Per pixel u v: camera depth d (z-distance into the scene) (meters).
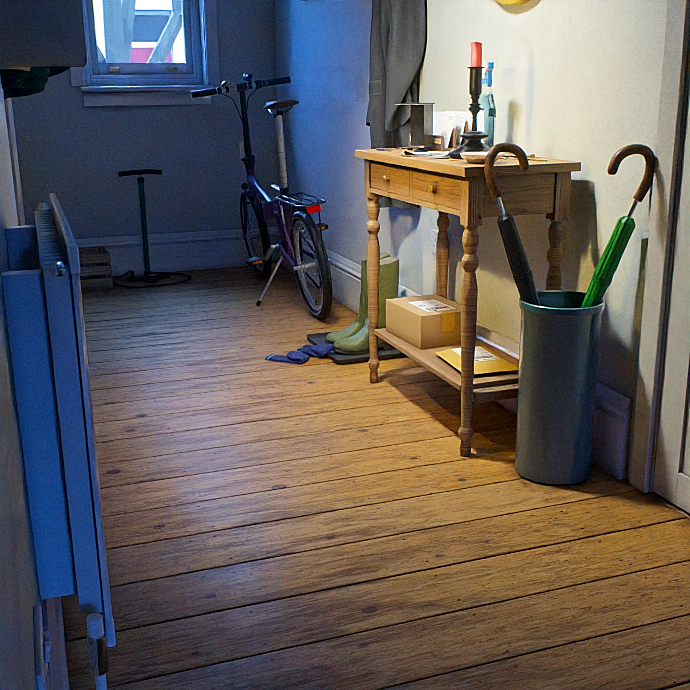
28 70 1.335
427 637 1.674
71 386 1.224
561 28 2.411
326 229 4.505
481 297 3.006
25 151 4.744
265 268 4.789
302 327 3.894
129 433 2.702
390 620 1.730
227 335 3.781
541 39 2.507
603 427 2.376
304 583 1.864
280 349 3.564
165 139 4.969
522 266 2.250
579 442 2.278
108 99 4.804
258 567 1.929
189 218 5.125
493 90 2.788
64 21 1.097
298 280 4.175
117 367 3.357
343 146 4.140
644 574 1.881
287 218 4.163
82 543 1.292
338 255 4.347
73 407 1.233
